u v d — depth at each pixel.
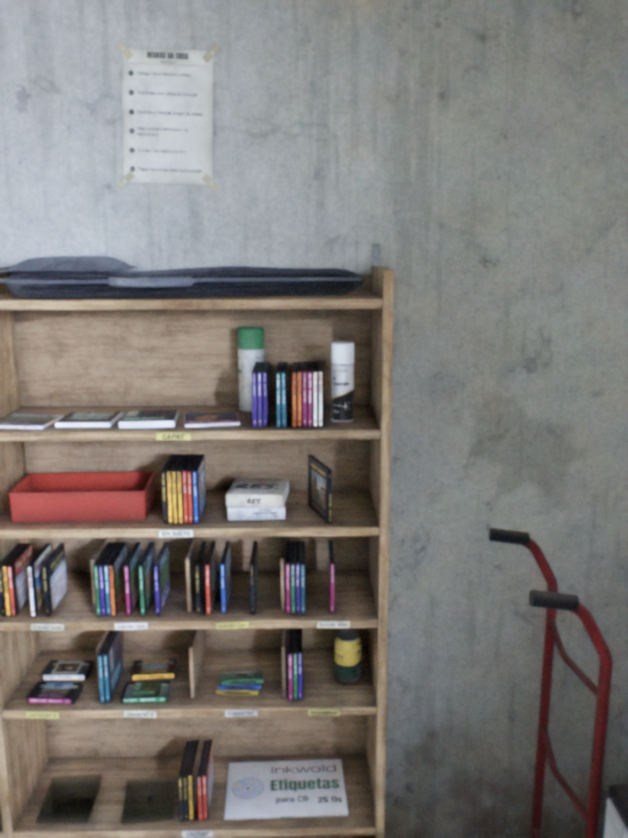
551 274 1.978
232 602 1.928
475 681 2.204
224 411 1.946
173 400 2.017
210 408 1.981
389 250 1.960
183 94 1.877
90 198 1.925
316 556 2.109
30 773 2.067
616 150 1.920
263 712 1.883
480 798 2.280
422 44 1.864
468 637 2.176
